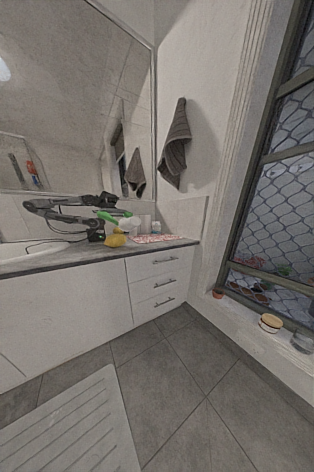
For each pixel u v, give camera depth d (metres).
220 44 0.419
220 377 0.571
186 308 0.957
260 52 0.349
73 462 0.372
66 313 0.477
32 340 0.449
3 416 0.459
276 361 0.505
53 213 0.582
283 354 0.463
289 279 0.487
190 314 0.927
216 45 0.429
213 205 0.559
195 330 0.800
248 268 0.603
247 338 0.567
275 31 0.343
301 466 0.371
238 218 0.587
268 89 0.408
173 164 0.642
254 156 0.482
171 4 0.524
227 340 0.686
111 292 0.548
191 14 0.470
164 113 0.697
